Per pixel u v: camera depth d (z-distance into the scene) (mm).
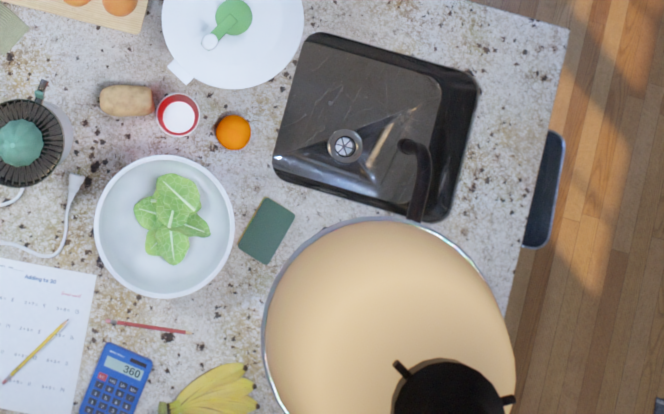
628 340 2363
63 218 1513
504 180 1521
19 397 1471
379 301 635
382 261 670
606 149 2432
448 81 1703
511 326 2369
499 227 1510
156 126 1534
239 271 1501
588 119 2443
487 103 1539
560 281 2384
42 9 1542
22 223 1512
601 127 2440
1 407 1469
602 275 2386
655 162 2427
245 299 1495
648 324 2369
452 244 741
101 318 1491
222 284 1498
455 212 1513
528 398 2344
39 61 1550
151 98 1498
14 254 1505
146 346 1484
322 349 641
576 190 2417
